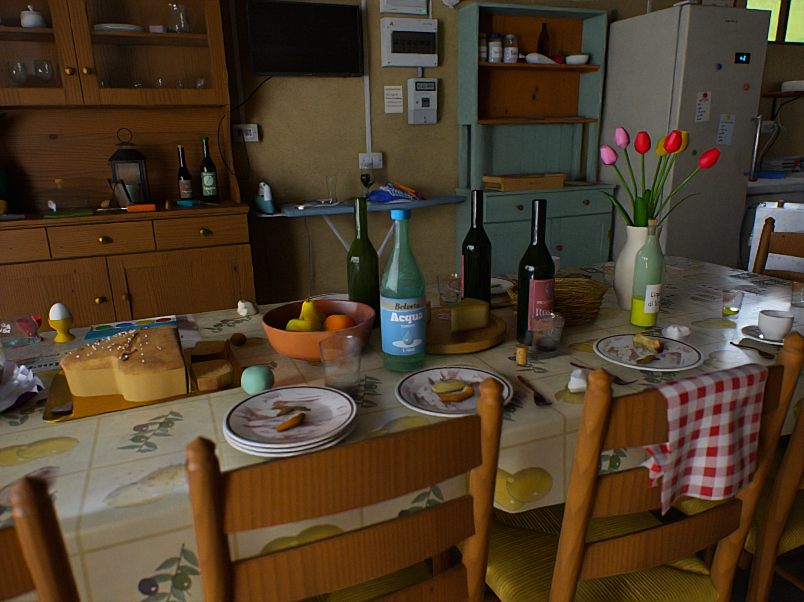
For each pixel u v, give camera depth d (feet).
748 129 10.823
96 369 3.302
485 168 11.516
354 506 2.080
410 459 2.133
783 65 13.897
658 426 2.446
